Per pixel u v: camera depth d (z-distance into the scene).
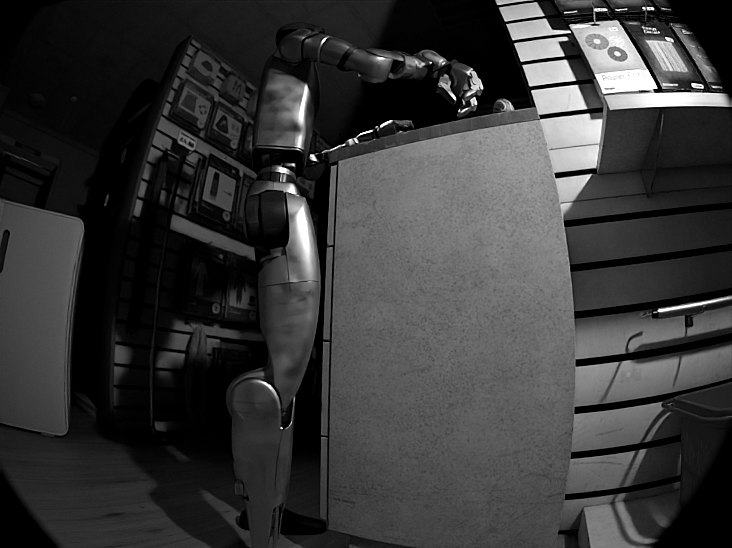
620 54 0.626
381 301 0.625
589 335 0.639
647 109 0.442
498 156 0.581
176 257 1.761
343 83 3.279
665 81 0.555
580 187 0.712
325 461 0.601
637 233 0.623
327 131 4.094
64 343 1.038
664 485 0.443
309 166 1.065
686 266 0.545
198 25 2.397
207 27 2.439
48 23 1.792
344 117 3.828
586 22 0.736
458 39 2.607
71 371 1.210
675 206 0.579
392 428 0.559
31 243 0.996
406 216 0.640
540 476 0.426
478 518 0.449
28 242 0.987
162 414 1.535
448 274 0.580
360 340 0.626
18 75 2.234
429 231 0.613
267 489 0.489
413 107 3.501
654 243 0.598
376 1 2.280
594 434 0.576
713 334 0.475
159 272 1.516
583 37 0.691
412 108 3.519
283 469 0.504
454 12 2.248
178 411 1.626
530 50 0.838
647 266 0.599
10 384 0.832
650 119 0.463
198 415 1.604
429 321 0.576
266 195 0.608
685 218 0.561
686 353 0.507
